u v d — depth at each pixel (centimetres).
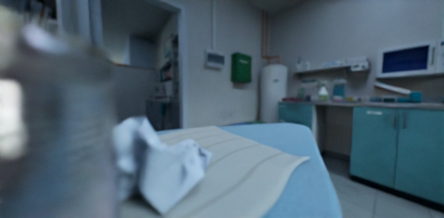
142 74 469.7
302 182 14.5
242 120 253.4
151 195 10.1
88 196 5.4
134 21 371.6
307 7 239.1
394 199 129.8
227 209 10.8
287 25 267.3
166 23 380.1
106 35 458.3
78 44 5.0
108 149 6.5
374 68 180.2
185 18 174.4
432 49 129.9
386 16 170.9
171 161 10.8
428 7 148.1
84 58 5.1
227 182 14.3
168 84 265.9
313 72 235.3
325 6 219.1
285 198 12.2
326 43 219.7
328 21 216.7
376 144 138.2
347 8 198.8
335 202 12.1
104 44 538.7
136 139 11.9
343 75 204.7
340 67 197.3
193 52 185.1
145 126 12.0
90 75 5.4
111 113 6.8
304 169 17.1
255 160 19.3
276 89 239.7
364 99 185.4
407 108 122.8
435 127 112.4
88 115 5.3
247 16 248.8
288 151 22.7
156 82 406.4
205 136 30.7
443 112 109.4
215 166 17.6
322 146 216.9
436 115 111.9
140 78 466.5
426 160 116.2
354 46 194.4
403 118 124.7
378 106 135.5
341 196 133.2
